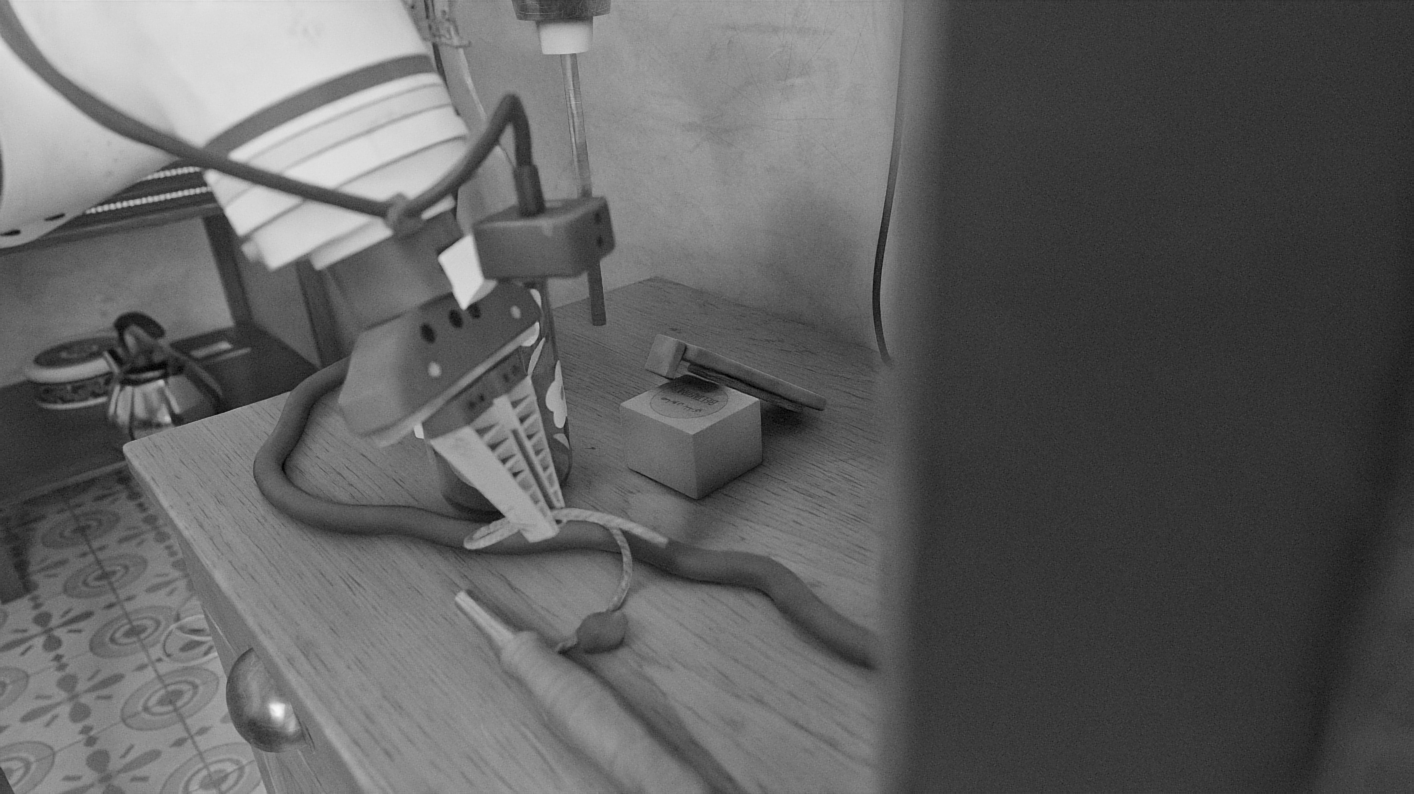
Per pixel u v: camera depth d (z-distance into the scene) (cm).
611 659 46.0
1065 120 9.0
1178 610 9.8
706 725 41.9
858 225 76.8
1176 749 10.4
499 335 43.5
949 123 10.0
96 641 149.5
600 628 46.1
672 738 41.4
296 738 54.5
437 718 43.2
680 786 35.7
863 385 71.3
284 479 60.2
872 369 73.7
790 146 79.6
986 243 10.1
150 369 168.8
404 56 37.3
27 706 137.4
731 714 42.4
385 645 47.9
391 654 47.3
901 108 11.8
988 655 12.1
